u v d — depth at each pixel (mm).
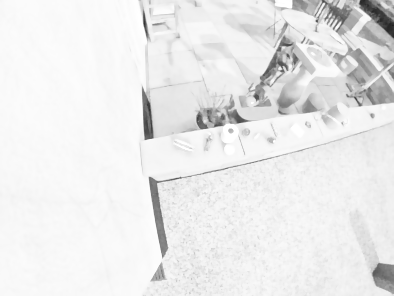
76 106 383
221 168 1466
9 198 142
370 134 1708
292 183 1426
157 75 2015
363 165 1513
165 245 1113
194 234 1246
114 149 628
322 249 1166
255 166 1484
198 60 2150
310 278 1059
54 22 251
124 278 407
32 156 209
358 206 1316
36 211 191
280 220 1294
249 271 1123
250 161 1483
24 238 147
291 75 2139
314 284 1029
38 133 231
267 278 1091
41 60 232
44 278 149
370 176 1455
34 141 218
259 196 1378
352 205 1324
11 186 151
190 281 1088
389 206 1285
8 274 93
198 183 1412
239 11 2958
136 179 847
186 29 2501
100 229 386
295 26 1555
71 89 359
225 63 2143
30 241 156
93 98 492
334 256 1125
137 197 794
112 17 698
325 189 1401
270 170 1472
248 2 3289
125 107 867
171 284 1070
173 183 1405
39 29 206
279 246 1203
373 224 1216
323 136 1123
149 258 700
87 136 430
